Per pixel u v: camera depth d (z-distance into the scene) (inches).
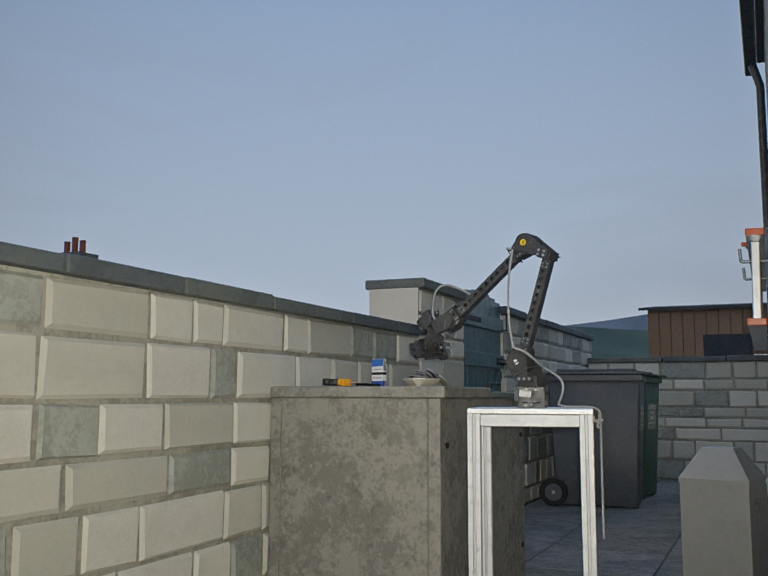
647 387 275.32
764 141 282.48
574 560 169.50
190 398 111.63
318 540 122.56
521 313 259.42
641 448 258.21
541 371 115.77
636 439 248.24
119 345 99.24
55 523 89.44
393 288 189.54
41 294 88.88
